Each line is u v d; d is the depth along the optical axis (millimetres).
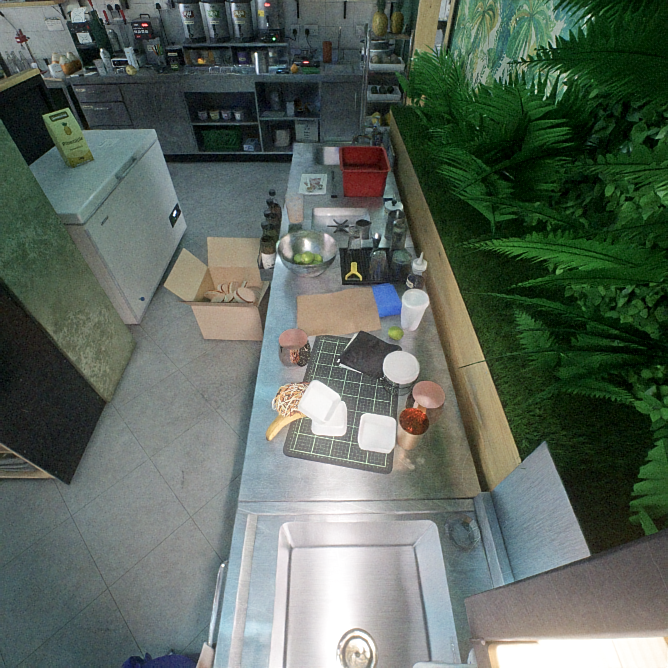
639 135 757
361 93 3559
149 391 2068
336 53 3879
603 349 658
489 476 901
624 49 441
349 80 3549
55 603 1388
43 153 2378
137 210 2321
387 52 3576
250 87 3548
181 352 2264
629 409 798
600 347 646
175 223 2904
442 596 812
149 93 3576
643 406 760
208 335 2314
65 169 2082
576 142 856
